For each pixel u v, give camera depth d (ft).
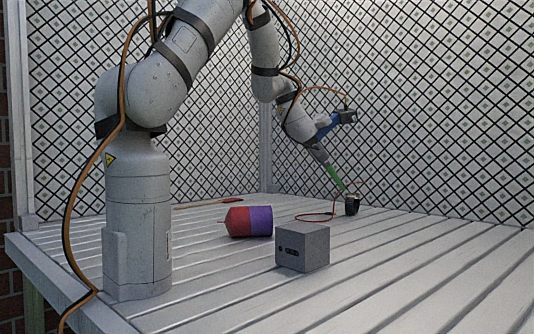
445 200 3.410
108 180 1.697
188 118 4.235
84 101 3.463
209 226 3.102
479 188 3.201
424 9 3.463
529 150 2.931
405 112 3.642
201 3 1.921
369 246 2.509
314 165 4.492
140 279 1.696
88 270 2.082
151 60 1.651
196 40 1.848
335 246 2.525
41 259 2.307
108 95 1.658
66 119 3.365
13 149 2.998
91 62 3.490
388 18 3.722
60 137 3.337
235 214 2.674
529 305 1.633
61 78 3.322
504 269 2.062
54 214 3.332
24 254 2.415
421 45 3.499
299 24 4.554
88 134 3.500
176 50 1.748
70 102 3.381
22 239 2.768
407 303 1.650
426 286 1.834
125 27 3.695
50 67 3.258
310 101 4.488
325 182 4.385
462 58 3.248
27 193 3.072
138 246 1.685
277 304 1.645
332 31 4.211
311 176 4.534
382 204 3.868
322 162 3.259
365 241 2.630
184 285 1.863
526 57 2.915
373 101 3.885
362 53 3.951
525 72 2.925
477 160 3.202
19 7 2.972
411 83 3.585
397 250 2.418
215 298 1.710
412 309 1.591
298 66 4.598
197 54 1.855
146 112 1.615
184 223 3.216
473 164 3.226
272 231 2.692
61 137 3.343
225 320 1.504
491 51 3.086
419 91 3.533
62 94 3.333
